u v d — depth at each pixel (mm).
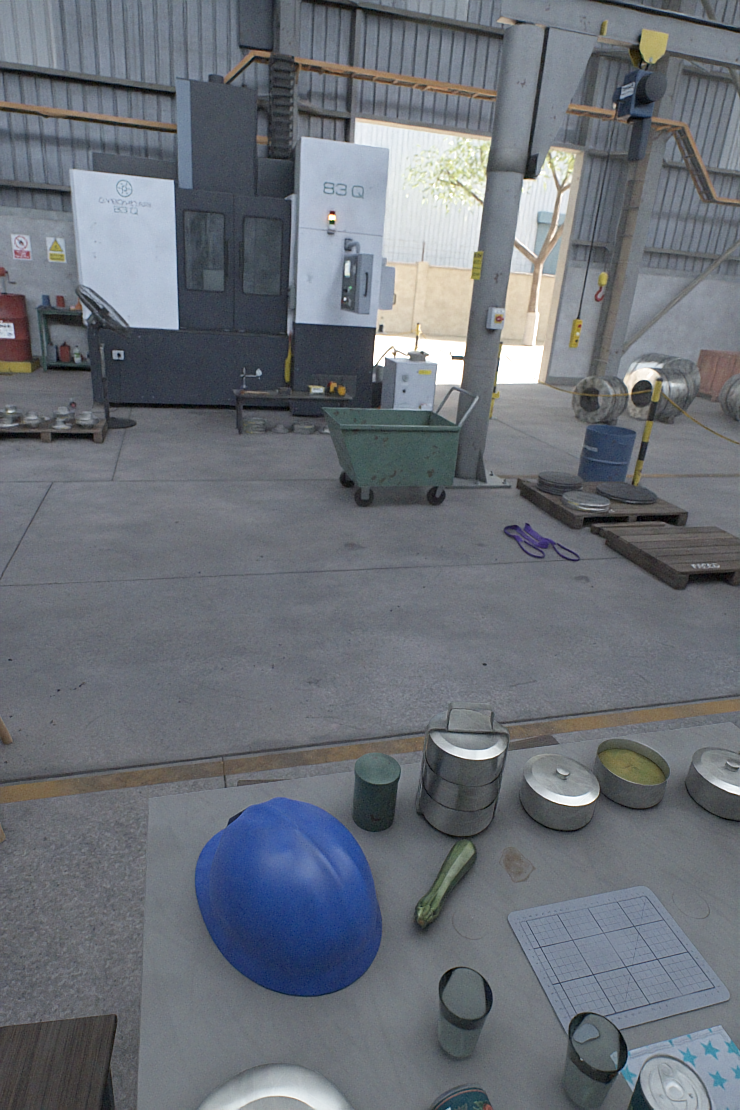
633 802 1145
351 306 6896
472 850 999
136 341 7248
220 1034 765
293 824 877
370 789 1032
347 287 7025
